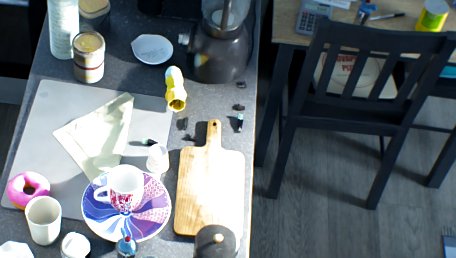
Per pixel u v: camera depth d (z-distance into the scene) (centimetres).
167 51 232.5
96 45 219.2
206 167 207.9
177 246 195.7
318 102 273.2
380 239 304.8
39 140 213.1
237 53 218.7
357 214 311.1
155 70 229.3
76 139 213.3
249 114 220.7
